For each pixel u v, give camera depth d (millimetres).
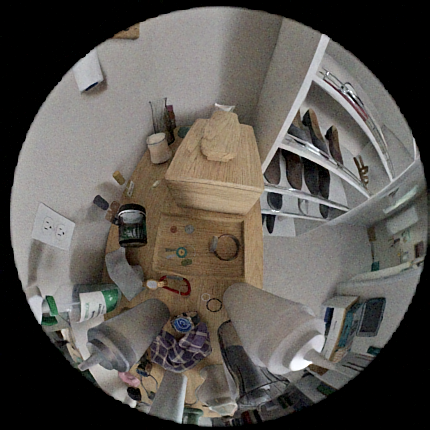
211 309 222
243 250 269
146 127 353
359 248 1395
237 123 223
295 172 475
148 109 307
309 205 762
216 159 215
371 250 1424
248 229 309
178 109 415
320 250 1283
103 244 239
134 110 236
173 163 207
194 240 279
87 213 176
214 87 315
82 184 146
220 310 223
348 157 363
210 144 175
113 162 244
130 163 333
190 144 235
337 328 475
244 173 214
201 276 233
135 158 355
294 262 1191
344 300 725
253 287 185
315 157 283
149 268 241
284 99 177
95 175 185
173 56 138
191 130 263
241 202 257
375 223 1443
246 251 286
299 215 711
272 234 1215
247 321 91
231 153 171
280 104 202
